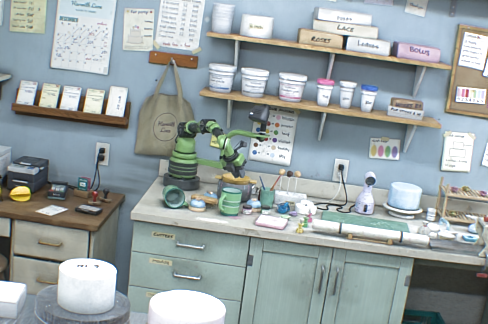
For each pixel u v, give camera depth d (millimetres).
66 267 1973
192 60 3744
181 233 3234
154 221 3203
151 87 3794
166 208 3319
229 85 3628
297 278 3248
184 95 3794
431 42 3674
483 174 3794
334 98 3757
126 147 3864
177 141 3661
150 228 3237
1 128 3879
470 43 3653
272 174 3841
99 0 3710
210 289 3280
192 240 3238
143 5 3712
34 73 3810
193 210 3334
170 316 1920
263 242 3219
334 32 3505
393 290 3237
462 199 3826
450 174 3803
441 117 3747
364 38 3500
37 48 3783
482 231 3282
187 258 3256
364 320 3273
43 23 3753
